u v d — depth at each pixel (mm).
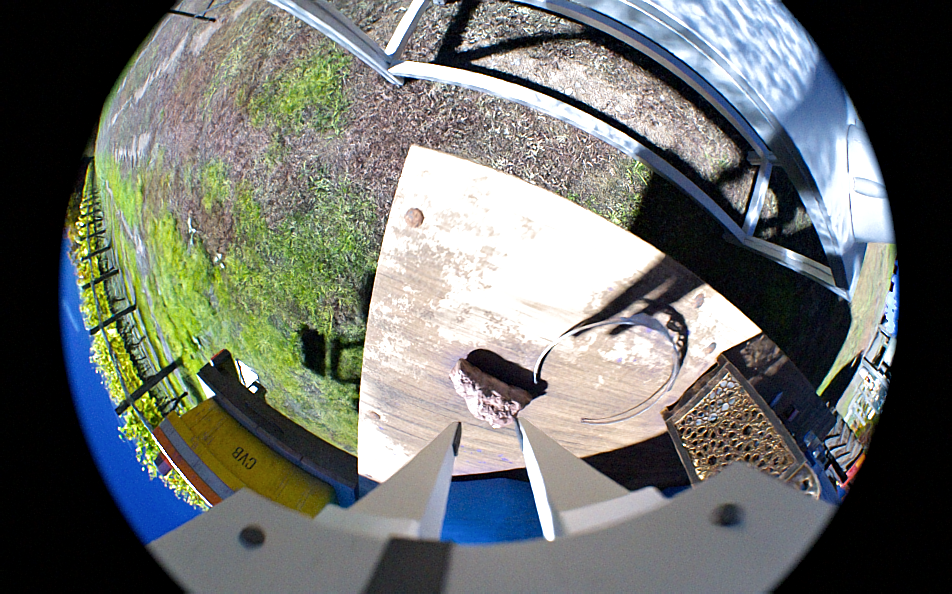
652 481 309
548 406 241
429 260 195
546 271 188
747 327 180
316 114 633
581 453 272
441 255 193
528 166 665
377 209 759
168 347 1749
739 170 516
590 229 172
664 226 668
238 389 480
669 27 93
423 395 253
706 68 111
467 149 661
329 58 528
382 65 435
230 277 947
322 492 421
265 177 733
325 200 754
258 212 797
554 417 247
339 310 925
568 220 172
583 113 472
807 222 466
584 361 215
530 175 674
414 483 74
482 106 602
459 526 230
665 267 173
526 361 221
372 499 60
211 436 339
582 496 57
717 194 578
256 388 761
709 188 582
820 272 204
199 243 863
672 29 93
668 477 305
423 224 185
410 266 199
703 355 200
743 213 563
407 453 309
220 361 509
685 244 671
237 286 976
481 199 173
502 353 220
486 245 186
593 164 624
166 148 649
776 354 185
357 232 789
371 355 241
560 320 202
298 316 960
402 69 464
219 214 810
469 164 164
